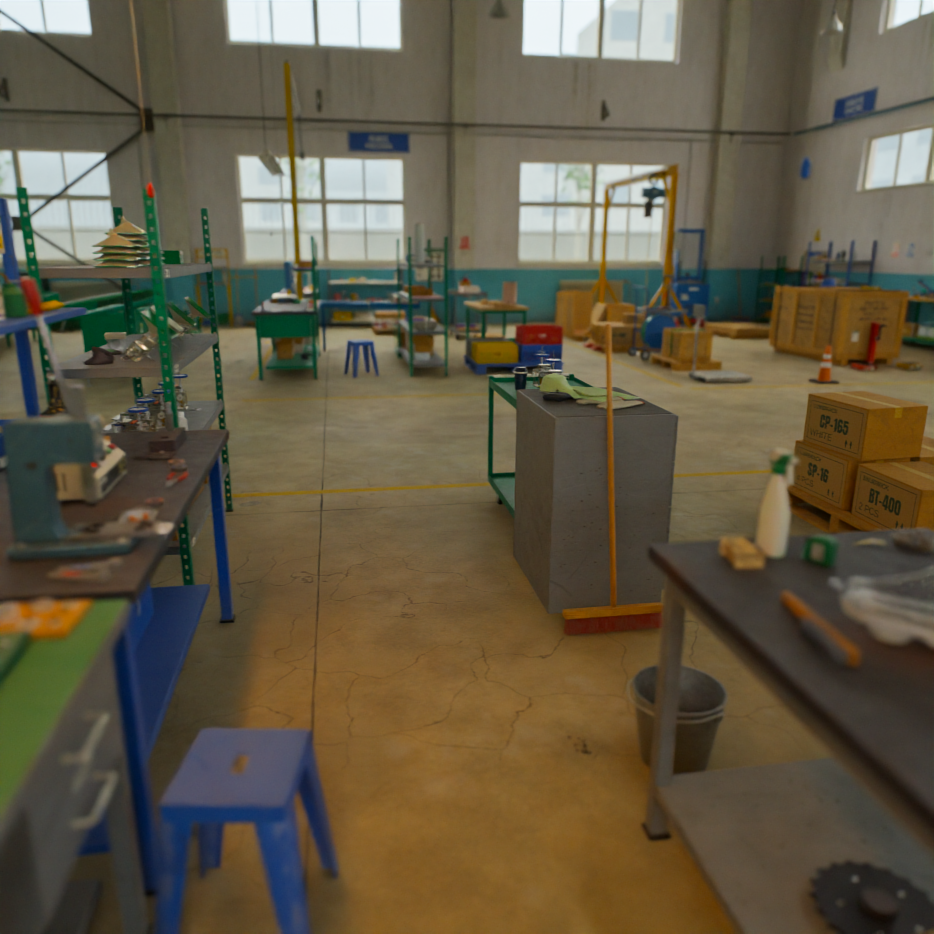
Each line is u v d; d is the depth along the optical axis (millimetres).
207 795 1632
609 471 3231
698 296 16472
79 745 1390
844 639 1413
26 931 1207
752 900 1717
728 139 17058
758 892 1739
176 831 1623
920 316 13748
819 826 1939
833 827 1936
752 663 1560
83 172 15289
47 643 1451
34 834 1181
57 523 1895
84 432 1809
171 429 2944
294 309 9862
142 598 2905
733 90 16791
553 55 16365
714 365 10611
